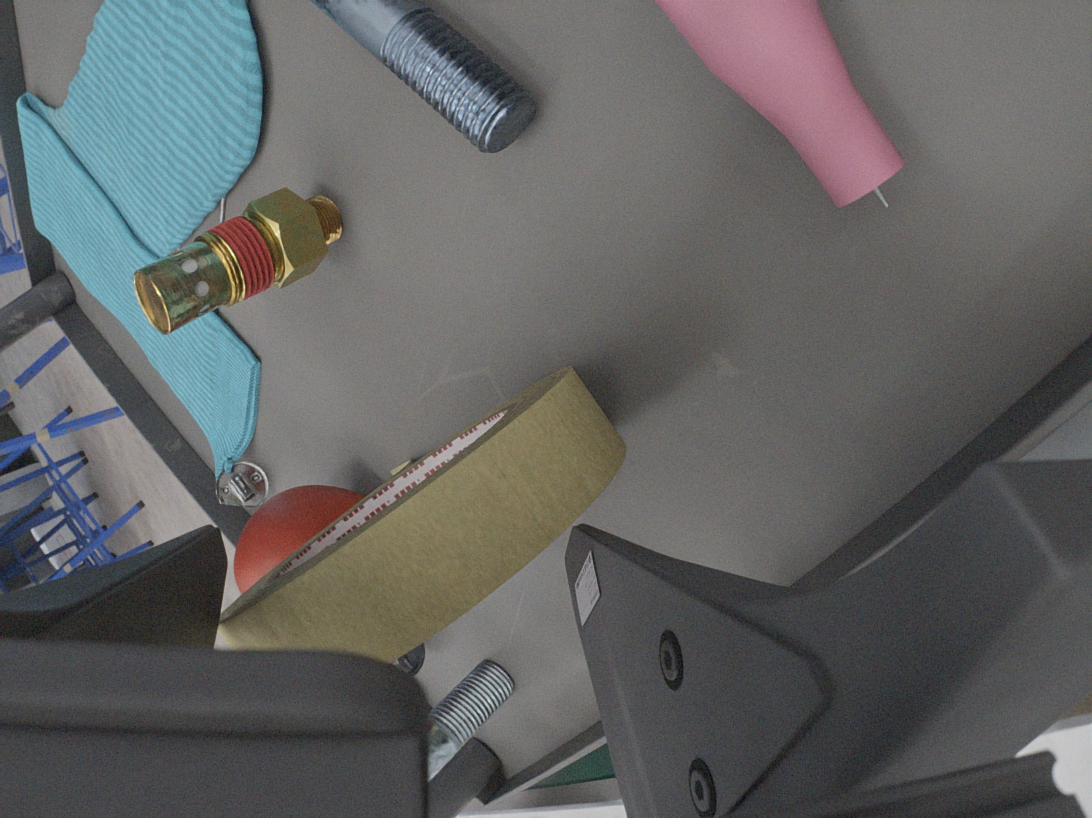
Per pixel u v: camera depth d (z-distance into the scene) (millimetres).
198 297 183
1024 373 119
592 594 139
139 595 97
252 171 233
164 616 107
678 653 101
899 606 59
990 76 100
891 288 127
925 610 56
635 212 153
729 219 141
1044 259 108
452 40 147
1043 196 103
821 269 134
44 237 406
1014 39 95
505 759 345
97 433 3517
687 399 169
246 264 190
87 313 424
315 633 126
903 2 102
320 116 199
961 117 106
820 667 70
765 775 79
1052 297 110
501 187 172
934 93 107
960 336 123
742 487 172
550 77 149
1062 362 112
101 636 84
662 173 145
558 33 143
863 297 132
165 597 108
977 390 126
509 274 184
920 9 101
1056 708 60
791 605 75
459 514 127
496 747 344
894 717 59
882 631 61
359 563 123
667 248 153
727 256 145
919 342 129
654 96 137
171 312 178
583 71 144
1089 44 89
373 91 182
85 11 256
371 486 285
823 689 68
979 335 121
